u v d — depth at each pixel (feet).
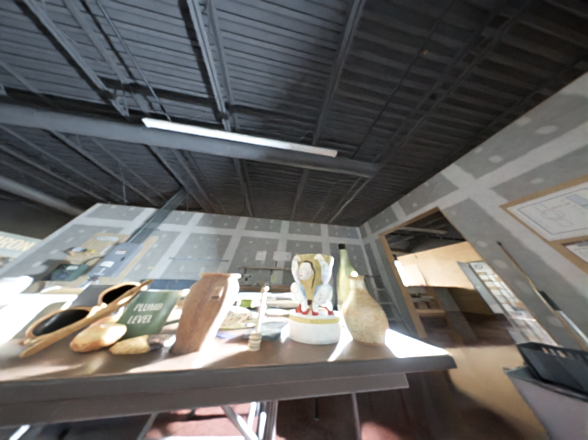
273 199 15.958
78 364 0.567
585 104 4.190
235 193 15.053
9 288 1.491
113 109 8.122
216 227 12.323
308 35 5.556
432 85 6.778
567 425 1.968
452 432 2.517
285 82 6.885
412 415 2.839
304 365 0.618
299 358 0.659
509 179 5.387
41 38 5.742
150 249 10.218
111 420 2.584
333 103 7.537
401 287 9.199
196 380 0.536
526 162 5.064
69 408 0.533
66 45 5.111
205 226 12.204
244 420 2.646
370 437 2.398
